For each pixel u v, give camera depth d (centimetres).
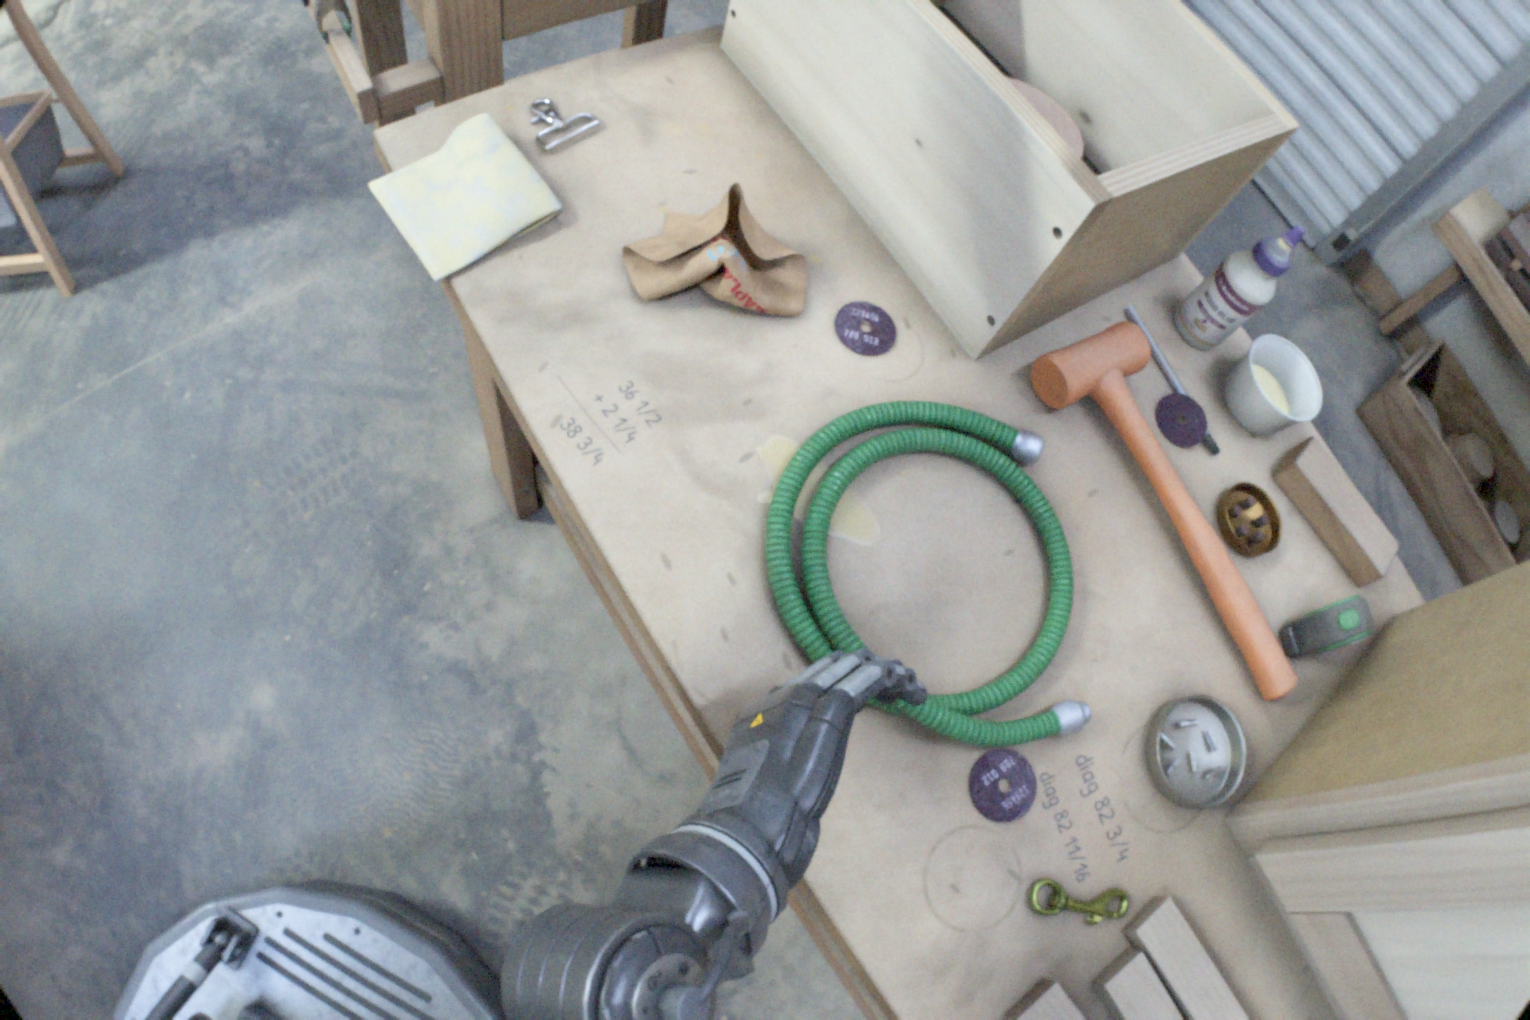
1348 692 61.9
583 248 65.2
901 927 51.1
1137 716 59.8
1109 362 66.3
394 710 115.7
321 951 80.8
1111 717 59.4
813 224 70.6
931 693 57.4
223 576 116.8
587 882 112.5
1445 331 180.7
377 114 72.8
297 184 144.5
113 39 150.0
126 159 139.3
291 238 140.1
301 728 111.6
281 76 153.7
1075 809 56.3
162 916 96.5
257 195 142.0
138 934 94.5
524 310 62.1
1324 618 61.0
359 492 126.3
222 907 79.9
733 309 65.7
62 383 120.8
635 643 111.5
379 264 141.6
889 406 63.2
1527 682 40.5
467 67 74.4
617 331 63.0
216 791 105.3
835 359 65.9
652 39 136.8
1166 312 75.8
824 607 55.6
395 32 105.6
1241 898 55.9
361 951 82.0
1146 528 66.1
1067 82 78.1
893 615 59.0
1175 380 71.7
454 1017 81.5
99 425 120.0
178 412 124.1
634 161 69.5
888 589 59.7
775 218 70.0
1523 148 141.9
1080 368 65.0
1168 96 69.2
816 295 67.8
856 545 60.4
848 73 64.0
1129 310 73.8
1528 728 36.5
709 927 30.7
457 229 62.8
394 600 121.5
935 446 63.2
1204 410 72.3
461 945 95.9
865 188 69.6
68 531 112.7
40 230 113.6
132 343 126.4
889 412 63.1
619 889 33.7
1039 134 51.8
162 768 104.3
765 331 65.6
